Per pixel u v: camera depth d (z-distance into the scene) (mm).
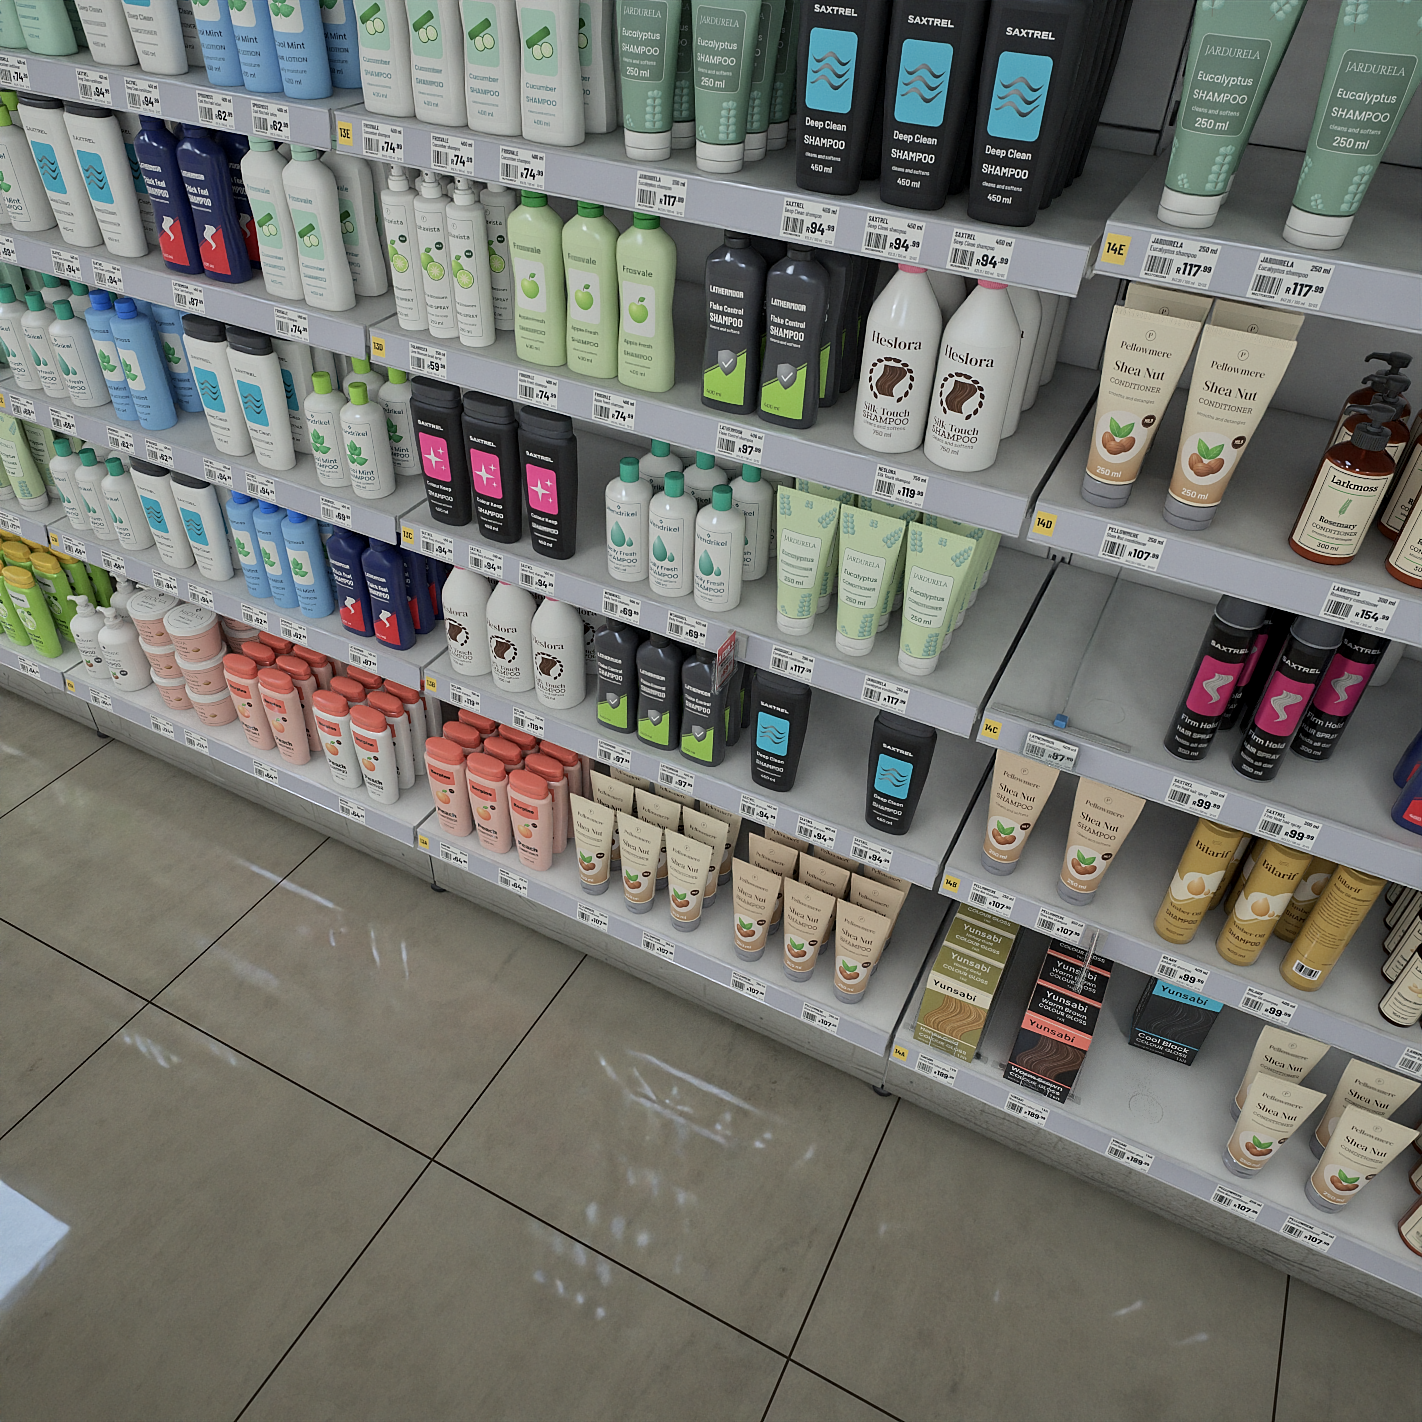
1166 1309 1591
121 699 2238
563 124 1224
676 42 1140
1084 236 1056
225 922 2057
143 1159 1705
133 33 1424
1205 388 1084
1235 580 1136
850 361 1362
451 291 1438
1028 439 1306
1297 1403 1503
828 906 1664
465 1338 1528
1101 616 1545
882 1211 1685
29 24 1490
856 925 1654
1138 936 1477
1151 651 1485
